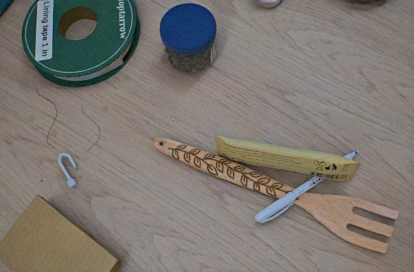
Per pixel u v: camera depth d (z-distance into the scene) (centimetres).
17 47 63.7
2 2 64.7
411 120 60.0
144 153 58.9
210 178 57.9
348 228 55.9
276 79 61.8
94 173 58.2
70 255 50.4
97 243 50.9
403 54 62.9
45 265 50.0
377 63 62.5
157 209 56.8
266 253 55.2
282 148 52.1
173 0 65.6
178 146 57.6
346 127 59.8
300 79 61.8
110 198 57.2
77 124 60.1
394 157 58.5
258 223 56.2
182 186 57.6
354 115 60.2
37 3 62.2
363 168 58.1
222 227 56.1
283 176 57.9
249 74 62.0
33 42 60.3
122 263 54.9
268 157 53.0
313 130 59.7
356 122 60.0
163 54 63.0
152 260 55.0
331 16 64.7
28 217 51.6
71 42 60.2
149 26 64.3
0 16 65.0
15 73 62.4
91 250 50.6
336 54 62.9
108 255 50.4
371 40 63.6
